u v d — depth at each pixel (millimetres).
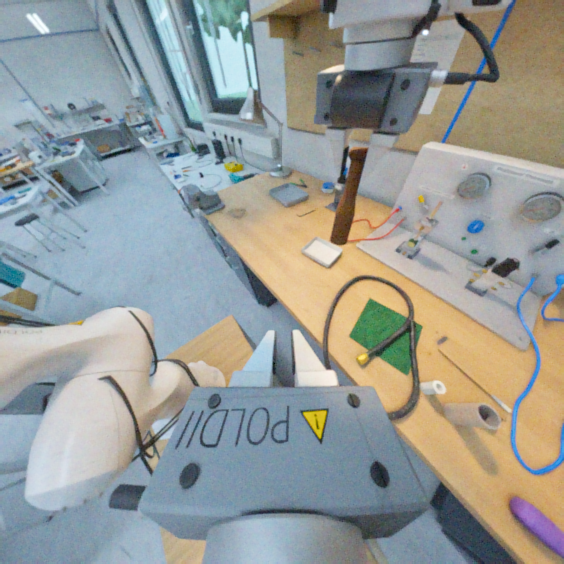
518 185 389
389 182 782
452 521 610
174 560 303
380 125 149
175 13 1330
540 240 403
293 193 966
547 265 413
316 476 55
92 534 731
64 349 186
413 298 496
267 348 125
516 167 377
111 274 1923
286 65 842
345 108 145
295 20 687
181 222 2522
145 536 730
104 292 1754
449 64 453
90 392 193
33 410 915
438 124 542
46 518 747
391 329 442
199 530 56
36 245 2489
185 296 1642
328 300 514
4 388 140
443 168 488
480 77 111
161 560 681
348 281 537
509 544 214
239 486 52
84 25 4130
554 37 311
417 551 652
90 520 763
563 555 187
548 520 207
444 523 626
